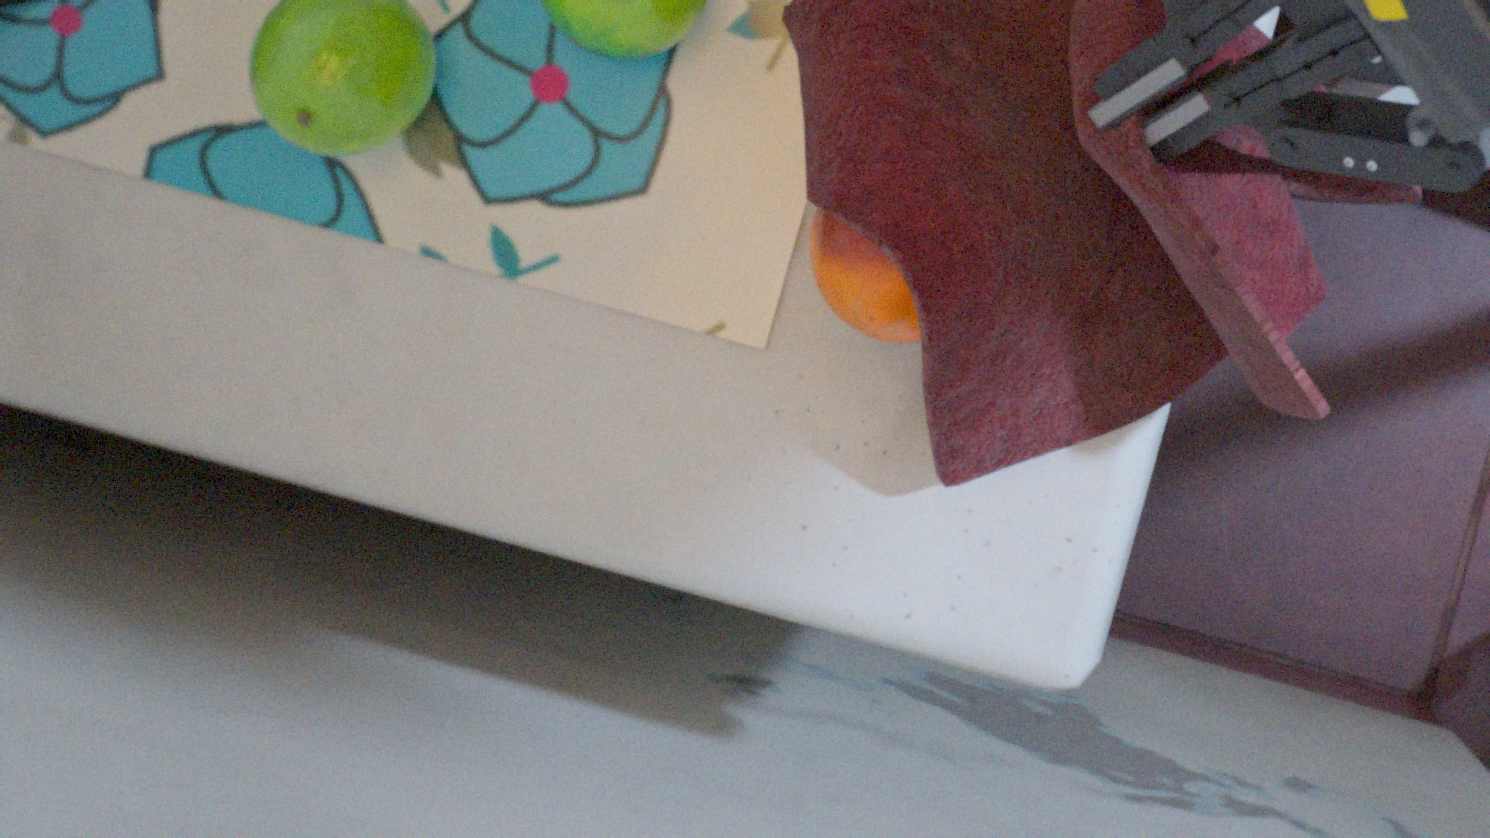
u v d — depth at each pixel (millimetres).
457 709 884
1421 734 1495
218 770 727
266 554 1071
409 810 740
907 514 809
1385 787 1266
